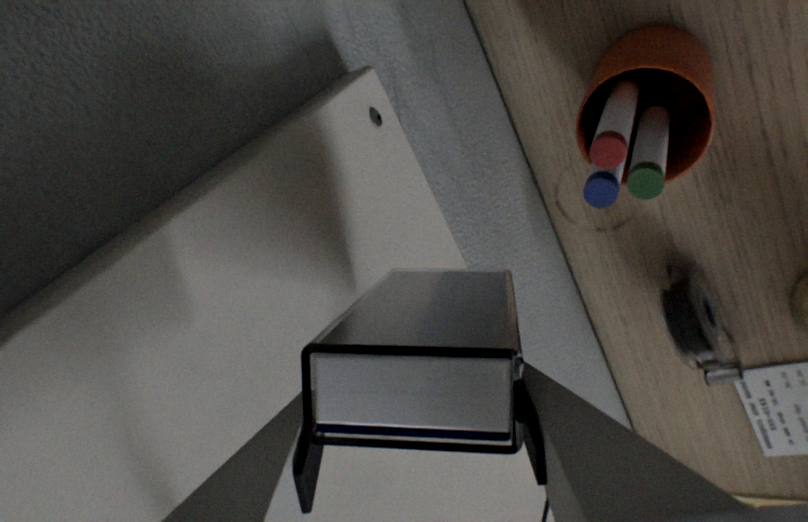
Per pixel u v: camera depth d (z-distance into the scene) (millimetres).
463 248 351
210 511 103
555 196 473
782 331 464
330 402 123
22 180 153
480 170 392
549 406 124
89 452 135
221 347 171
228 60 221
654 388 539
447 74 376
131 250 153
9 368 125
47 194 157
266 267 191
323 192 222
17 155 153
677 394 534
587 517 89
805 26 354
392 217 258
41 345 131
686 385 525
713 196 428
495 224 396
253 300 184
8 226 148
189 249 168
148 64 191
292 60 251
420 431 122
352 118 247
